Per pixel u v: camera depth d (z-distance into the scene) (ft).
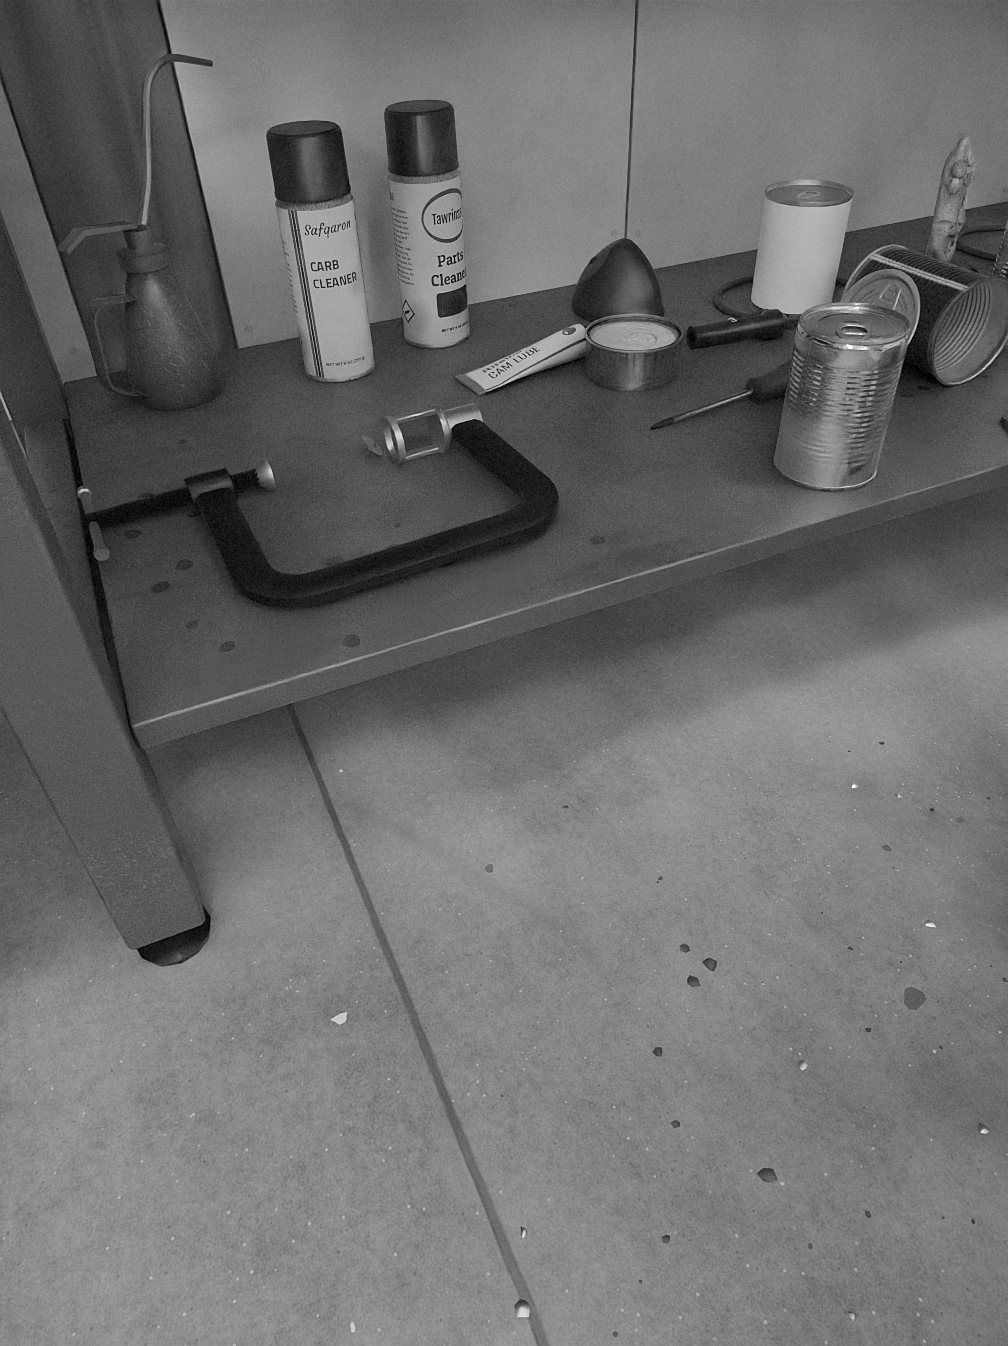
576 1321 1.515
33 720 1.530
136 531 2.184
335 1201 1.666
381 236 3.251
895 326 2.058
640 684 2.689
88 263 2.940
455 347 2.965
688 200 3.646
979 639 2.787
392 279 3.356
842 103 3.669
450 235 2.762
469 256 3.421
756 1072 1.816
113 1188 1.697
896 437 2.398
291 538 2.136
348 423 2.578
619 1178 1.678
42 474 2.555
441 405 2.643
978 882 2.131
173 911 1.934
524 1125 1.755
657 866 2.198
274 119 2.909
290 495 2.286
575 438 2.460
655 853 2.227
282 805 2.387
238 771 2.484
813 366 2.055
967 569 3.061
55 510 2.403
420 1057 1.864
